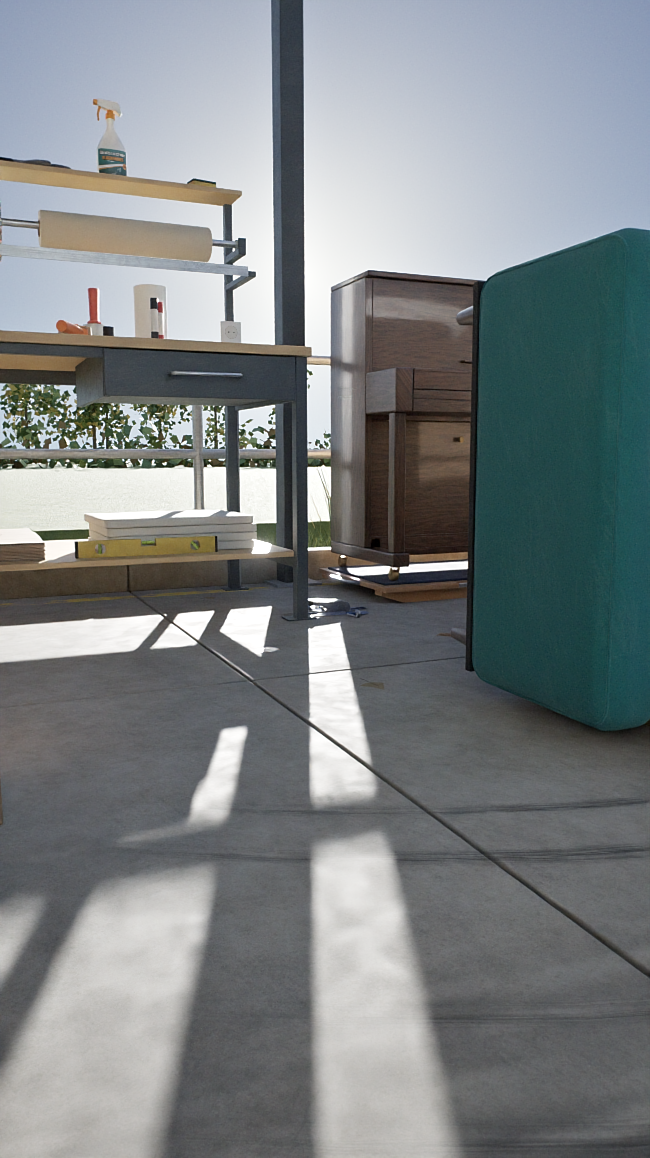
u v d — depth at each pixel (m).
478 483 1.754
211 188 3.144
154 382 2.536
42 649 2.408
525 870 1.112
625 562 1.423
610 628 1.441
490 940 0.951
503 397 1.652
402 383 3.043
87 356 2.458
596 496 1.434
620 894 1.050
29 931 0.971
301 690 1.977
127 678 2.088
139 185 3.071
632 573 1.428
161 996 0.853
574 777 1.435
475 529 1.796
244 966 0.903
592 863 1.131
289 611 2.996
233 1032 0.799
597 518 1.436
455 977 0.883
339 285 3.417
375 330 3.247
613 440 1.404
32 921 0.992
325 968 0.899
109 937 0.959
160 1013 0.827
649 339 1.378
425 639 2.529
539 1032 0.799
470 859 1.143
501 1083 0.734
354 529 3.419
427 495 3.439
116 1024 0.811
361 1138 0.675
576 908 1.018
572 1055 0.768
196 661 2.261
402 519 3.147
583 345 1.438
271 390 2.682
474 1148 0.665
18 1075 0.744
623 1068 0.751
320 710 1.819
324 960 0.914
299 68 3.347
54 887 1.071
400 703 1.870
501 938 0.955
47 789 1.388
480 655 1.783
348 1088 0.728
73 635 2.598
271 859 1.144
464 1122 0.691
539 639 1.596
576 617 1.493
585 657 1.479
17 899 1.042
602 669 1.458
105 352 2.470
